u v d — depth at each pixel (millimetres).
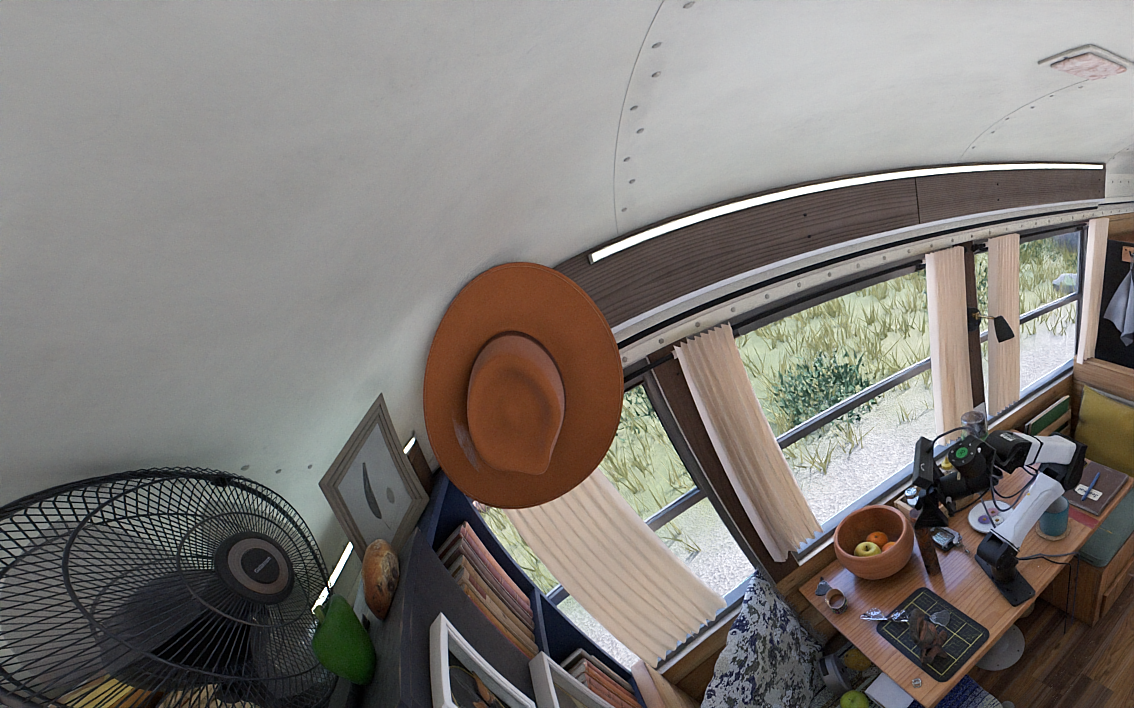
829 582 1101
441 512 273
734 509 851
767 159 545
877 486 1288
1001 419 1598
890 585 1100
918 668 919
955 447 807
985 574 1133
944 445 1339
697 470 767
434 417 213
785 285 760
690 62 222
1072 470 1049
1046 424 1744
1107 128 1060
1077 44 466
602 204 364
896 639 974
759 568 971
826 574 1122
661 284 537
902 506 1250
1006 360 1397
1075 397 1956
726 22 188
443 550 253
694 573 800
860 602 1055
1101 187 1426
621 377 503
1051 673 1634
